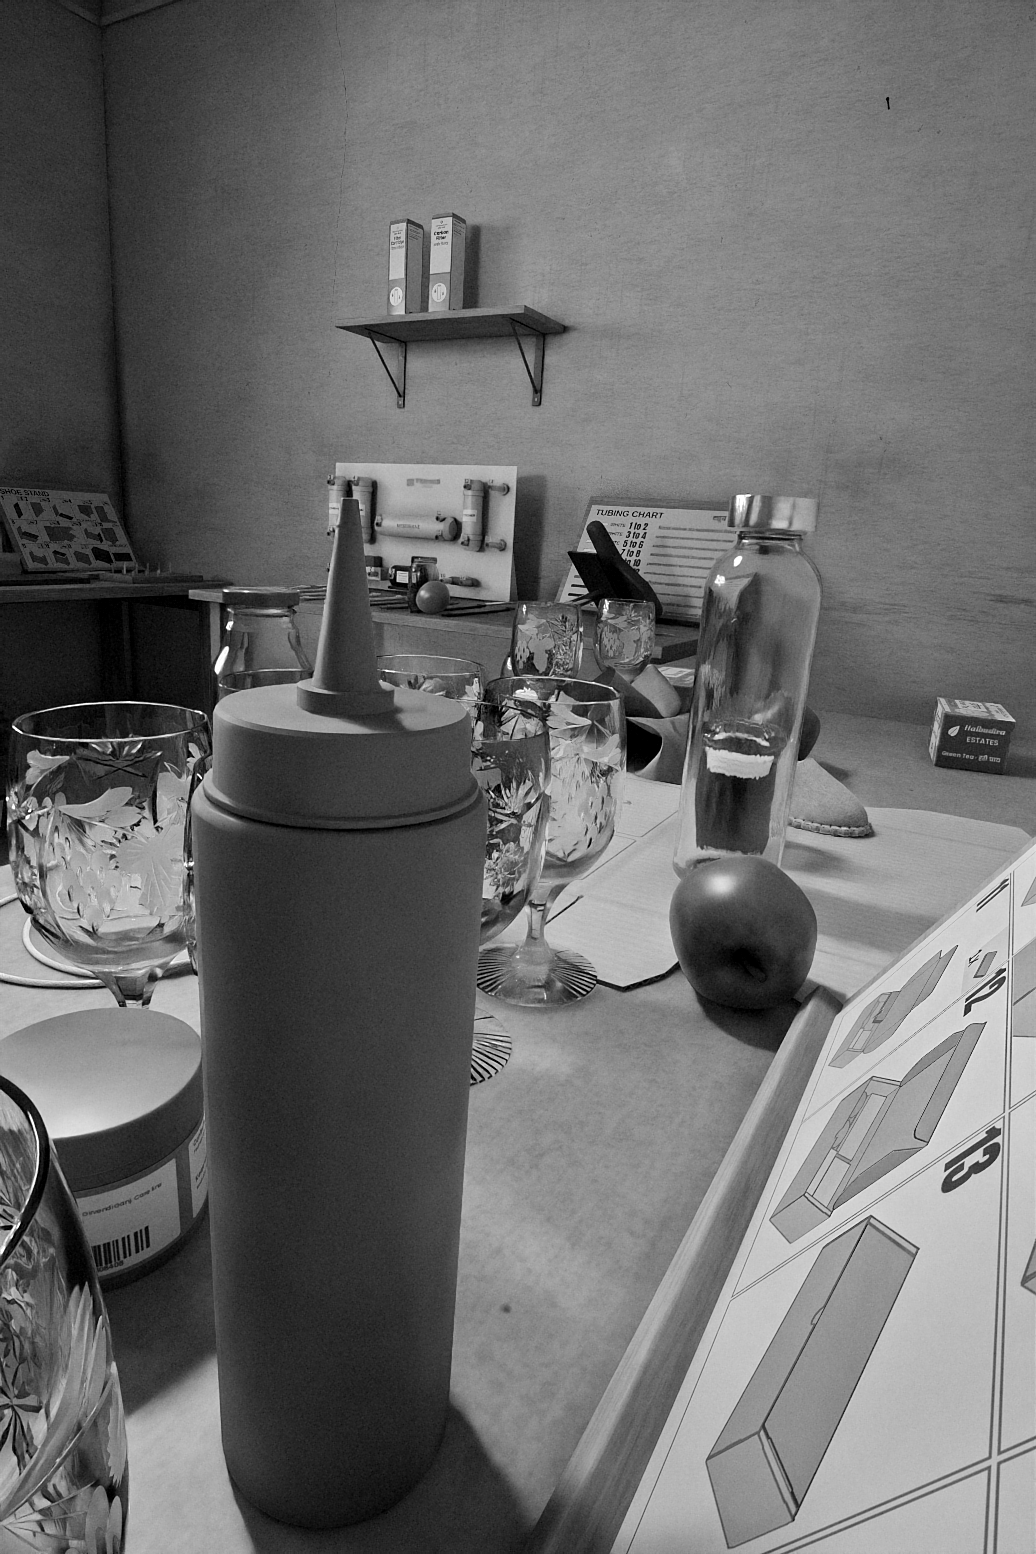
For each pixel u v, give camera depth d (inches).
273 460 113.04
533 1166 11.40
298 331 106.73
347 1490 6.91
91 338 119.70
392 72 93.33
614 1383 7.71
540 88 85.99
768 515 17.72
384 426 103.57
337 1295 6.30
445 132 91.92
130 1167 8.89
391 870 5.45
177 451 121.16
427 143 93.18
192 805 5.86
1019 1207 5.58
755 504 17.80
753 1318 7.61
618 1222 10.54
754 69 76.41
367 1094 5.86
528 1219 10.50
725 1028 14.96
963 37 68.54
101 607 126.39
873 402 77.66
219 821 5.50
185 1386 8.17
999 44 67.51
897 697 82.05
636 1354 7.85
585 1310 9.29
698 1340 8.18
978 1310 5.09
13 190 106.86
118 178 115.90
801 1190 9.16
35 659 121.79
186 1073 9.55
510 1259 9.90
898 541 79.16
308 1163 5.94
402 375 100.67
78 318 117.52
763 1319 7.43
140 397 122.53
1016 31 66.79
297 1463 6.78
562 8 83.24
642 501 88.09
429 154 93.35
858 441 78.98
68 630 125.32
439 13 89.32
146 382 121.34
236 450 115.78
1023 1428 4.08
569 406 91.80
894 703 82.30
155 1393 8.08
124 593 102.58
